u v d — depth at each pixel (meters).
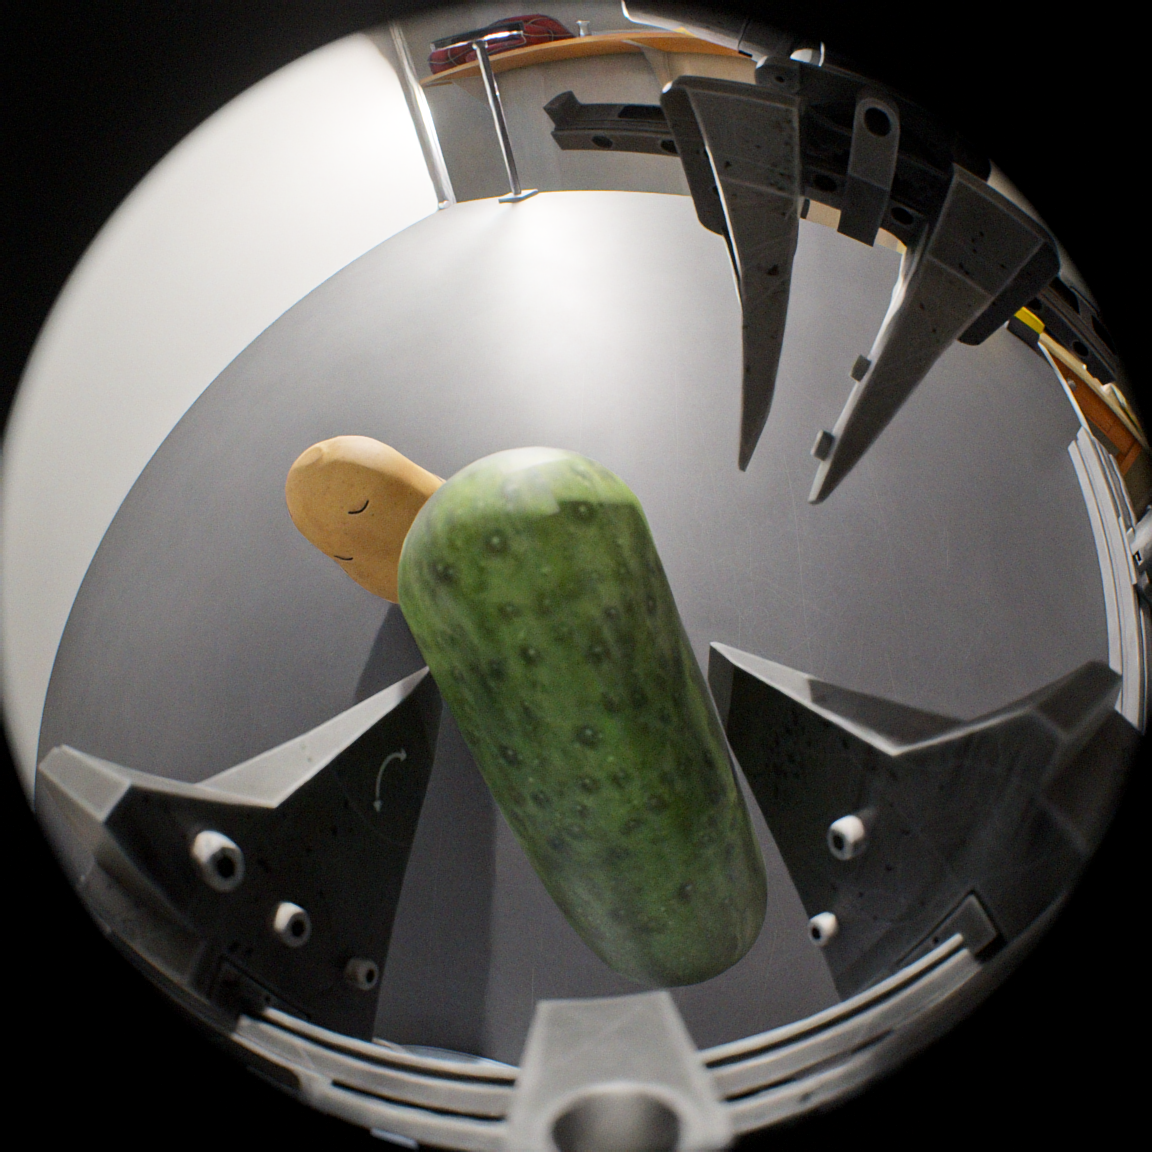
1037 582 0.170
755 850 0.081
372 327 0.404
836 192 0.058
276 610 0.240
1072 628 0.148
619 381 0.287
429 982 0.133
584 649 0.068
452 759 0.187
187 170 0.185
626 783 0.068
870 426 0.060
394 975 0.134
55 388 0.192
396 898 0.059
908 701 0.164
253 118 0.204
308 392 0.361
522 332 0.337
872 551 0.203
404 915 0.151
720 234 0.094
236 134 0.206
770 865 0.145
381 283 0.483
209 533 0.293
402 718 0.073
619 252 0.409
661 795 0.069
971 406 0.245
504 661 0.069
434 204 0.684
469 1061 0.105
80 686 0.247
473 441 0.278
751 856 0.078
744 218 0.056
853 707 0.054
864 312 0.316
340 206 0.504
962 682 0.161
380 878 0.056
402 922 0.150
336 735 0.059
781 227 0.054
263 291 0.482
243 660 0.227
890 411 0.057
